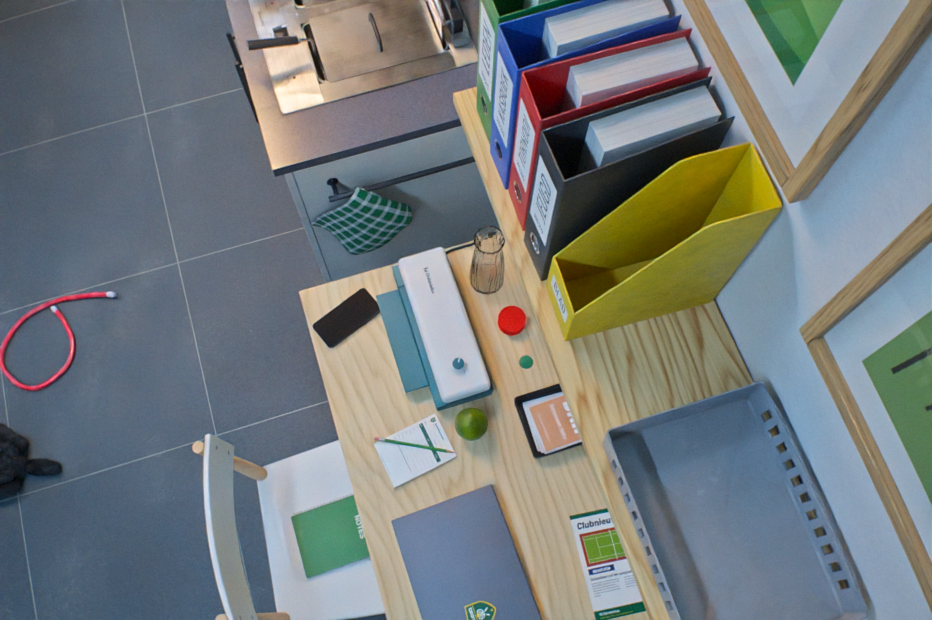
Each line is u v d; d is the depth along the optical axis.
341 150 1.863
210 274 2.754
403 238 2.338
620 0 1.126
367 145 1.874
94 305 2.718
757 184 1.040
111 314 2.706
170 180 2.882
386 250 2.373
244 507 2.484
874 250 0.866
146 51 3.077
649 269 1.070
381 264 2.446
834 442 1.062
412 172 2.036
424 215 2.254
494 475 1.772
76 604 2.388
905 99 0.751
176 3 3.155
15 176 2.893
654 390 1.230
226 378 2.626
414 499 1.755
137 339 2.675
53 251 2.788
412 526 1.710
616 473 1.160
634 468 1.186
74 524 2.469
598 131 1.053
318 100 1.907
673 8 1.143
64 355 2.657
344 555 1.981
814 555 1.142
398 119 1.891
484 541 1.698
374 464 1.782
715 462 1.188
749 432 1.203
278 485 2.052
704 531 1.154
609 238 1.181
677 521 1.159
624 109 1.062
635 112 1.063
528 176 1.185
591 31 1.108
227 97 3.002
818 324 0.971
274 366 2.639
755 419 1.210
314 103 1.904
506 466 1.779
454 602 1.657
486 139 1.387
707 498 1.170
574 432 1.793
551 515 1.742
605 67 1.087
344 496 2.037
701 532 1.154
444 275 1.854
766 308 1.135
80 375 2.633
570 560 1.710
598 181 1.051
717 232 1.017
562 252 1.180
